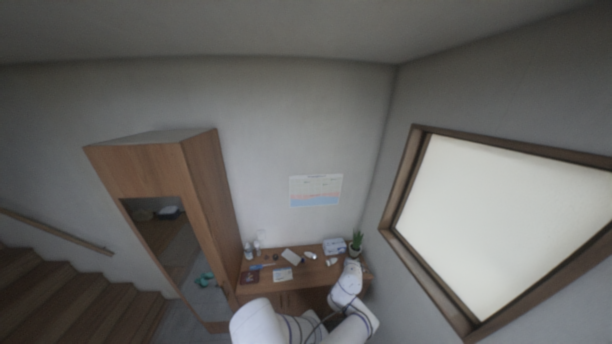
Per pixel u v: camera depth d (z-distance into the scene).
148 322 1.310
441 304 0.600
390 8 0.338
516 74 0.371
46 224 0.988
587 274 0.266
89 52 0.549
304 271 1.129
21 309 0.877
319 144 0.975
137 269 1.302
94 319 1.072
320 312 1.261
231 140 0.898
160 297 1.492
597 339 0.246
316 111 0.884
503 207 0.474
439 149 0.705
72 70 0.642
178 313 1.447
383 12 0.356
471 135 0.485
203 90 0.766
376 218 1.090
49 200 0.910
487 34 0.407
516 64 0.369
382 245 1.018
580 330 0.267
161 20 0.381
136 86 0.714
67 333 0.970
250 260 1.207
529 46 0.341
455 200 0.636
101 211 0.996
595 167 0.286
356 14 0.372
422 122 0.690
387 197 0.967
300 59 0.759
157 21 0.384
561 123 0.302
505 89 0.397
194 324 1.374
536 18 0.309
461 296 0.597
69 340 0.937
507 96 0.394
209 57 0.707
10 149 0.743
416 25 0.402
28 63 0.597
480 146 0.538
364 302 1.244
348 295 0.699
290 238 1.318
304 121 0.901
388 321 0.932
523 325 0.356
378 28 0.436
